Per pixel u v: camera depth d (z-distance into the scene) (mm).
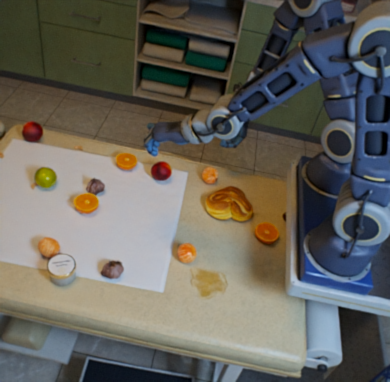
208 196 1316
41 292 1039
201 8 2634
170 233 1234
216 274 1157
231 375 1153
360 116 715
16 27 2548
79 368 1585
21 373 1538
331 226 931
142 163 1434
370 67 650
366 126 722
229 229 1282
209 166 1482
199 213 1311
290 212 1120
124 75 2670
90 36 2520
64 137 1475
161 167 1338
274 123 2743
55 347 1381
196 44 2563
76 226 1201
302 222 1049
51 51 2629
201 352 1040
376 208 802
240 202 1310
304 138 2867
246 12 2283
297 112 2660
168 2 2503
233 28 2485
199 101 2788
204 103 2807
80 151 1431
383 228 819
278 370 1063
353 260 889
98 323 1023
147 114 2830
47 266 1036
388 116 713
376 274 1002
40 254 1116
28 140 1409
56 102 2777
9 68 2760
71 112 2722
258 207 1369
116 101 2886
